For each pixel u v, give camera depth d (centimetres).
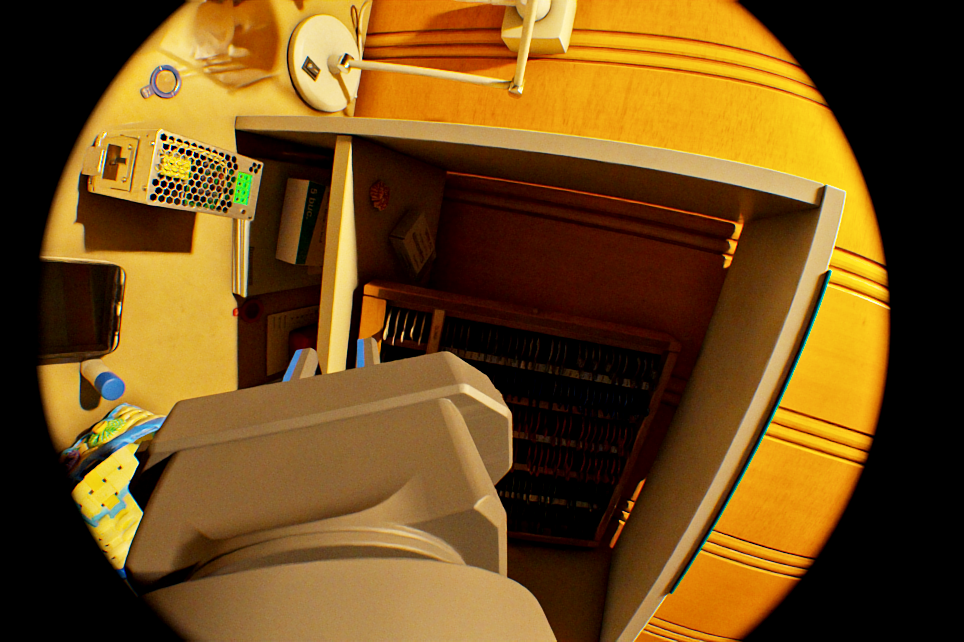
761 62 37.1
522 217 53.7
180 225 41.5
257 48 42.2
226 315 51.0
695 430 37.2
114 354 38.1
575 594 47.0
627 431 50.5
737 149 40.8
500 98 51.6
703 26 39.0
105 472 38.8
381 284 44.6
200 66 36.9
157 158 26.5
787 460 44.3
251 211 36.9
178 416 10.2
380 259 47.4
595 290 51.4
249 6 38.7
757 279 32.0
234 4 36.9
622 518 55.9
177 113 36.8
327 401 10.6
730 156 41.3
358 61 49.3
